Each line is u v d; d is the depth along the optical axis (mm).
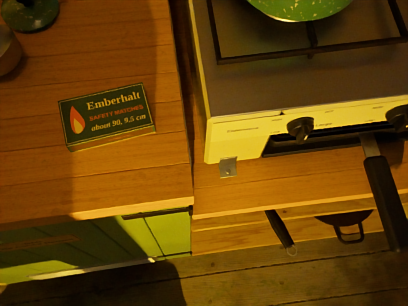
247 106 507
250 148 614
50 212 481
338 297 1302
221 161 647
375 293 1309
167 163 505
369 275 1328
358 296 1304
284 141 639
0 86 541
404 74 527
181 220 713
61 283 1305
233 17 557
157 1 597
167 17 587
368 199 980
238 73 525
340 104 516
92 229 674
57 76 548
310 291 1307
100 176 498
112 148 511
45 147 511
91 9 590
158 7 593
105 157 507
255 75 524
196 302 1289
